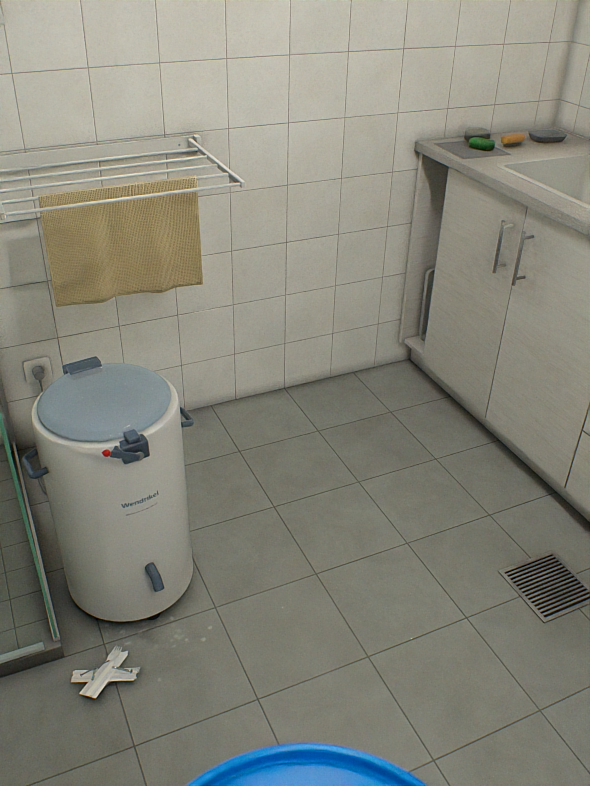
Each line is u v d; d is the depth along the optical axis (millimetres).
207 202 2316
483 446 2562
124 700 1723
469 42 2402
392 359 3007
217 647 1853
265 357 2732
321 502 2310
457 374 2625
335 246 2604
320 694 1747
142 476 1640
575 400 2100
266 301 2604
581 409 2085
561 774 1587
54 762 1591
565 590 2022
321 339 2798
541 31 2492
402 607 1970
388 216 2631
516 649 1861
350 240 2617
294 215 2471
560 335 2099
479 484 2394
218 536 2179
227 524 2221
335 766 926
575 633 1904
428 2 2270
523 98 2606
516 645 1871
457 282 2503
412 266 2771
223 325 2581
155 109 2100
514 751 1631
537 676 1795
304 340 2766
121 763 1593
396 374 2942
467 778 1579
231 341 2631
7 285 2187
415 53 2343
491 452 2535
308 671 1800
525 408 2315
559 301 2072
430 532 2208
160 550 1791
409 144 2511
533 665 1822
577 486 2169
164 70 2054
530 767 1600
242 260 2478
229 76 2138
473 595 2007
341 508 2289
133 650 1840
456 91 2478
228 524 2221
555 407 2185
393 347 2975
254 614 1942
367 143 2442
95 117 2043
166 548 1805
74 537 1730
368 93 2349
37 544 2060
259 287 2562
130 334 2447
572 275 2004
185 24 2012
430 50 2359
